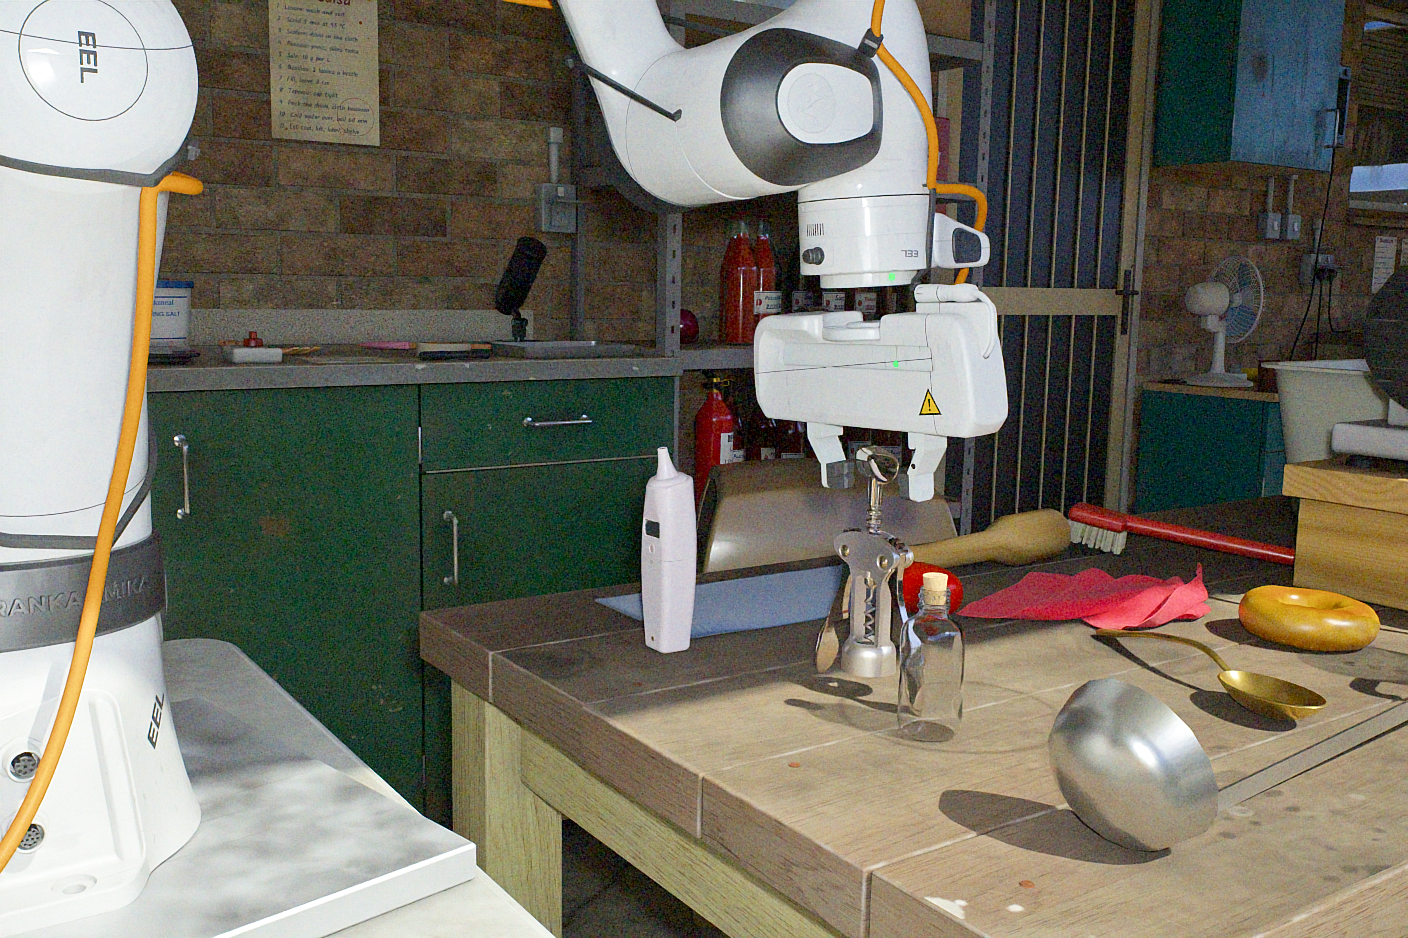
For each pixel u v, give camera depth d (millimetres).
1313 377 1531
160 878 550
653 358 2305
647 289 3002
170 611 1906
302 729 786
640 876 2245
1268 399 3702
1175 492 3979
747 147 721
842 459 886
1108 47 3815
